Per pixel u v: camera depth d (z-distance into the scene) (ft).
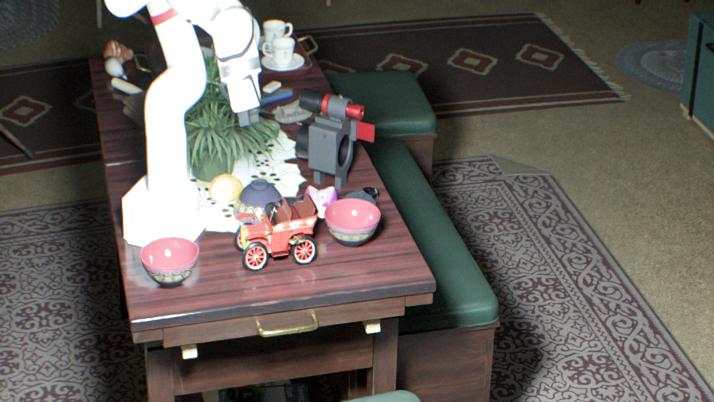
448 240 9.943
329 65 16.347
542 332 11.790
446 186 13.895
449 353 9.407
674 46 17.853
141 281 7.993
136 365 10.948
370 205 8.547
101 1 17.961
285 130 9.813
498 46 17.256
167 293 7.903
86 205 13.099
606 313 12.126
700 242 13.407
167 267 8.043
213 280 8.054
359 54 16.698
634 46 17.701
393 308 8.231
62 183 13.500
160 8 8.098
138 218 8.246
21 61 16.126
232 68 7.626
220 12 7.643
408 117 11.688
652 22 18.602
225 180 8.829
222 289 7.978
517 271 12.602
